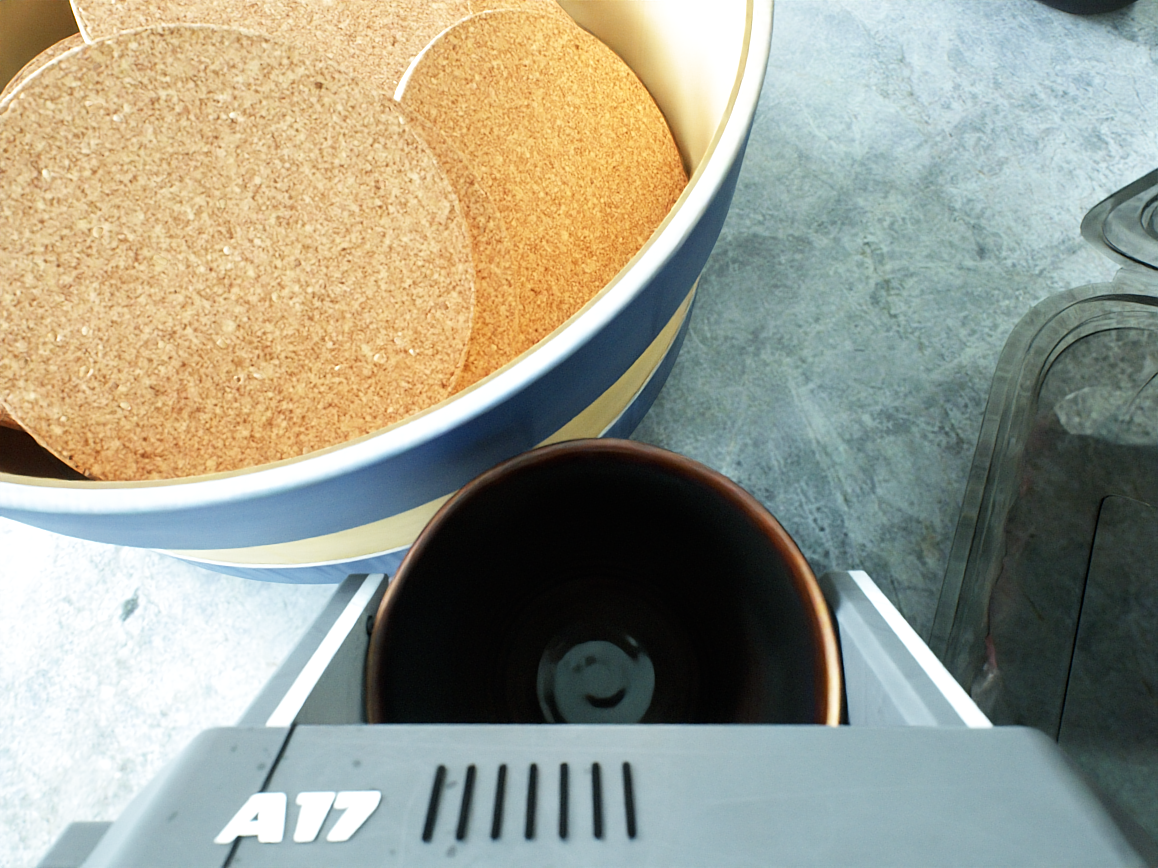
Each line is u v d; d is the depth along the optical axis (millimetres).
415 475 146
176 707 218
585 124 213
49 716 219
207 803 74
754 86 157
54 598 230
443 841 69
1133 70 283
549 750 79
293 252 161
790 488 234
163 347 155
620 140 220
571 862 67
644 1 249
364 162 163
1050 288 254
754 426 241
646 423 242
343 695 122
